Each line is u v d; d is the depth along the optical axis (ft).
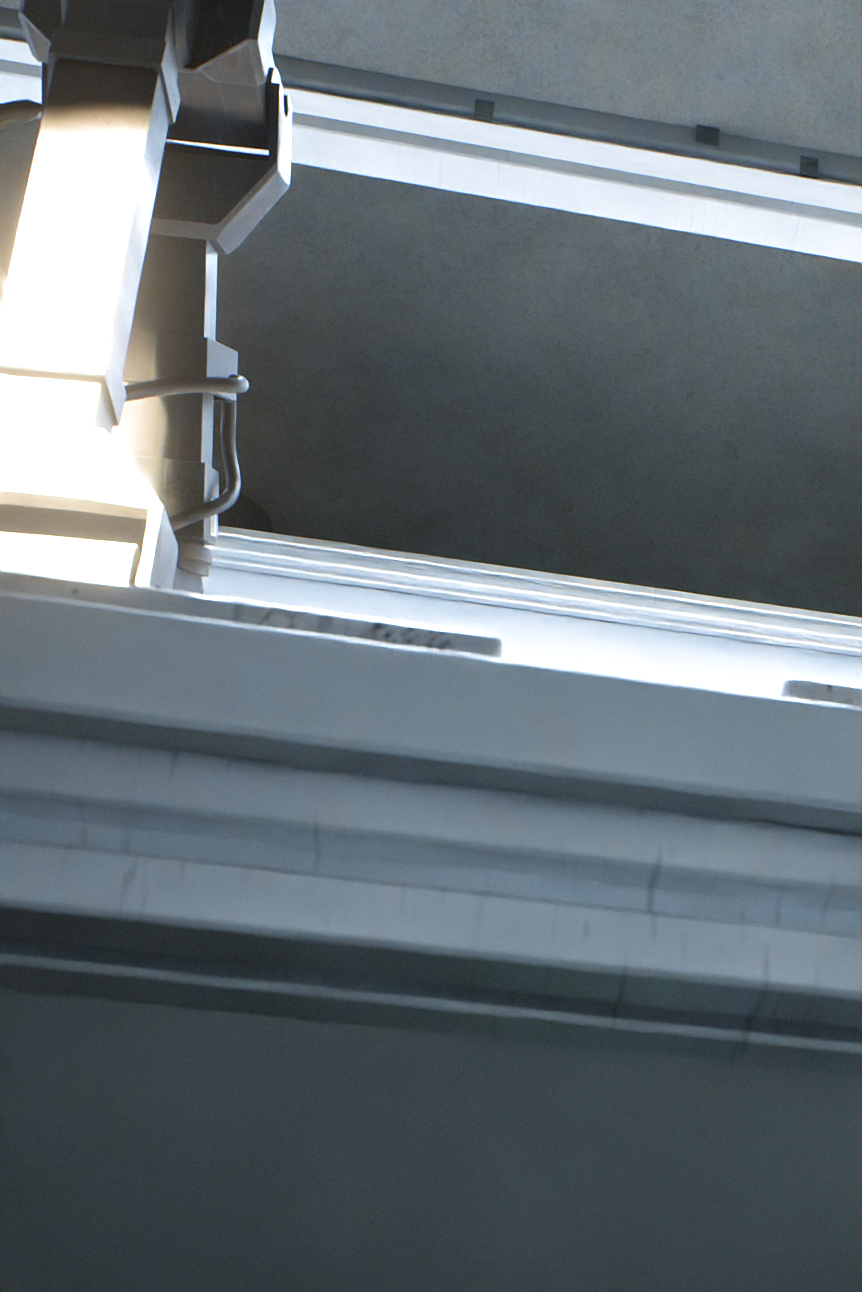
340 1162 2.224
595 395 9.185
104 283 2.219
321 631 1.480
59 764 1.381
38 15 2.417
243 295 8.659
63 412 2.156
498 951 1.388
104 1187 2.328
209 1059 1.950
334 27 7.387
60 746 1.387
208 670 1.400
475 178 4.709
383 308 8.709
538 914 1.407
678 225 4.826
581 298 8.622
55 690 1.368
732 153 7.736
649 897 1.471
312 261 8.465
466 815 1.430
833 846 1.482
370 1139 2.151
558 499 9.886
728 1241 2.460
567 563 10.366
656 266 8.440
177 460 2.652
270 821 1.398
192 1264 2.617
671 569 10.390
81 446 2.123
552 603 6.148
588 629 6.179
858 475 9.657
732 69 7.512
